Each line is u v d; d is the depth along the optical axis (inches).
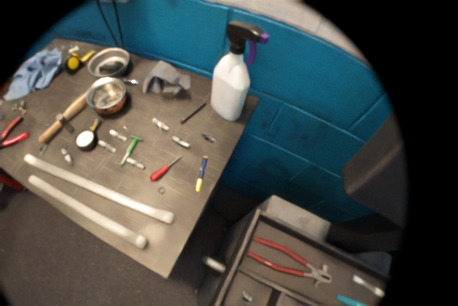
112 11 21.95
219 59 22.53
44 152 21.22
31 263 50.22
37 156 21.17
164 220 17.78
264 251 19.06
